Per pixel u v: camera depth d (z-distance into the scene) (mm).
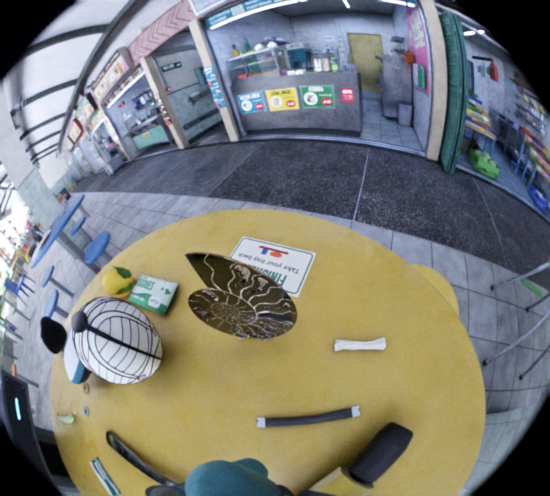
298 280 269
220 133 3440
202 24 1258
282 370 202
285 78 1858
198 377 213
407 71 1603
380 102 3478
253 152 2363
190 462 136
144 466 115
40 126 2369
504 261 707
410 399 138
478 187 1181
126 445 145
